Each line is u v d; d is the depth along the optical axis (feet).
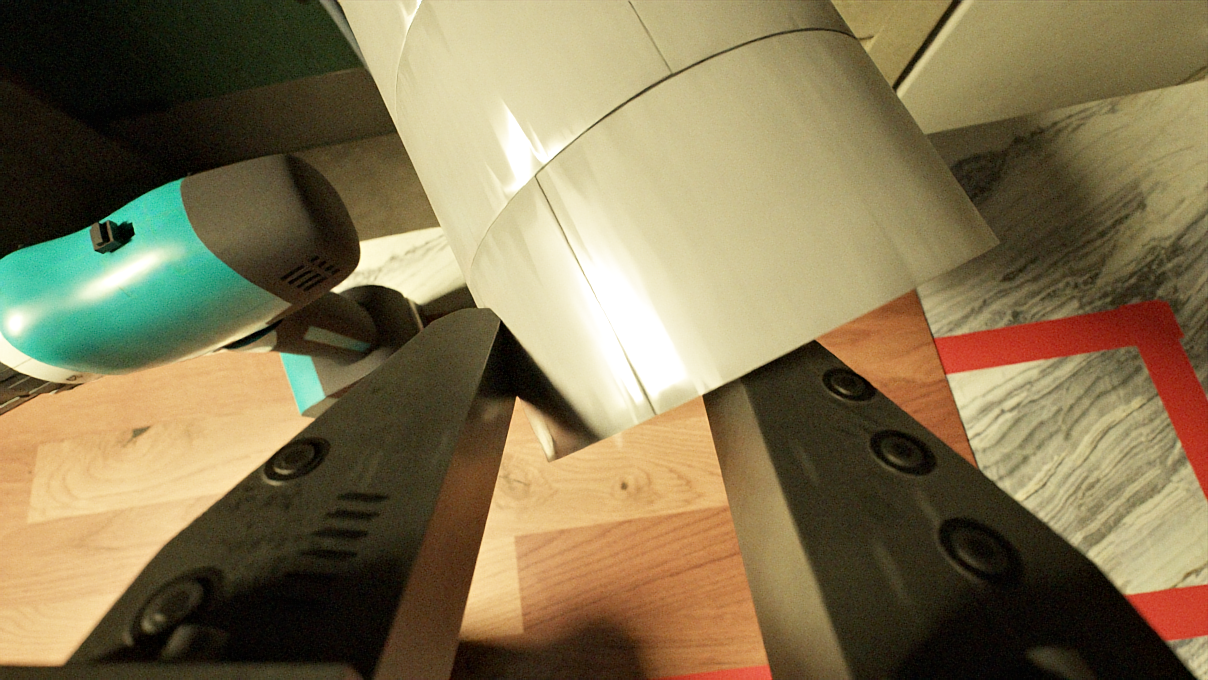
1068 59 2.084
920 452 0.212
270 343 0.850
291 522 0.192
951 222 0.236
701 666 1.091
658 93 0.237
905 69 2.084
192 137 4.164
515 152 0.269
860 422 0.230
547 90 0.255
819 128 0.232
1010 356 1.190
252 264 0.645
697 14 0.242
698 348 0.225
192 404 1.389
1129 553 1.064
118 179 4.564
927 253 0.222
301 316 0.865
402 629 0.165
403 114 0.356
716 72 0.236
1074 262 1.228
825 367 0.266
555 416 0.293
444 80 0.297
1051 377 1.168
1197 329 1.159
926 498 0.194
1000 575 0.166
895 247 0.219
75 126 3.888
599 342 0.251
